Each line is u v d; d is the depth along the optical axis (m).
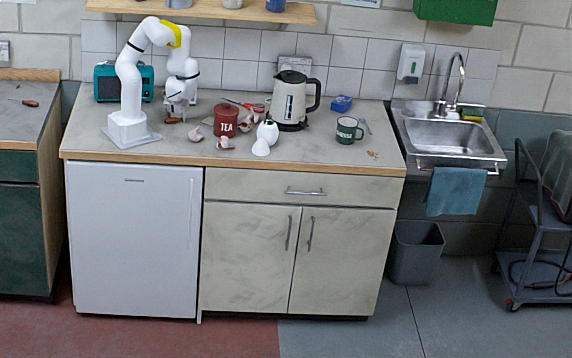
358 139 3.248
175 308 3.492
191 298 3.464
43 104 3.289
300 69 3.488
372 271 3.431
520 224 4.111
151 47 3.418
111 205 3.163
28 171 3.101
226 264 3.360
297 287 3.456
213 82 3.533
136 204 3.167
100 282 3.385
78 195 3.127
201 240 3.307
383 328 3.668
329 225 3.277
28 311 3.504
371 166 3.134
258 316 3.634
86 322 3.494
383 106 3.584
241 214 3.219
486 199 3.999
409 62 3.441
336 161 3.137
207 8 3.186
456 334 3.676
